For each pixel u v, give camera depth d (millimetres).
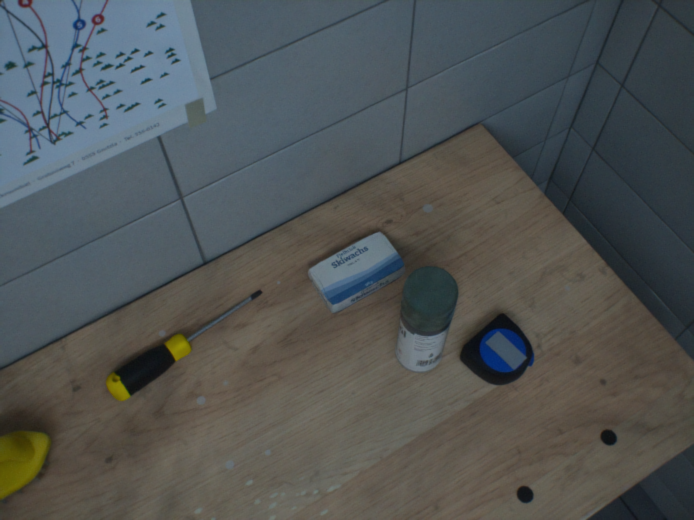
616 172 1209
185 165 784
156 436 840
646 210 1185
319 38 745
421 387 865
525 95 1079
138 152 730
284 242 963
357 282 902
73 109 640
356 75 824
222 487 811
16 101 601
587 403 854
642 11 995
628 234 1258
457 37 874
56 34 574
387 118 926
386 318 909
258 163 852
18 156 647
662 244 1191
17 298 802
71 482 816
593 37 1055
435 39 853
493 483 811
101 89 639
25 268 772
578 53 1068
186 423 847
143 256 870
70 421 849
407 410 852
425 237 965
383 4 758
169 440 837
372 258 919
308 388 866
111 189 750
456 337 896
